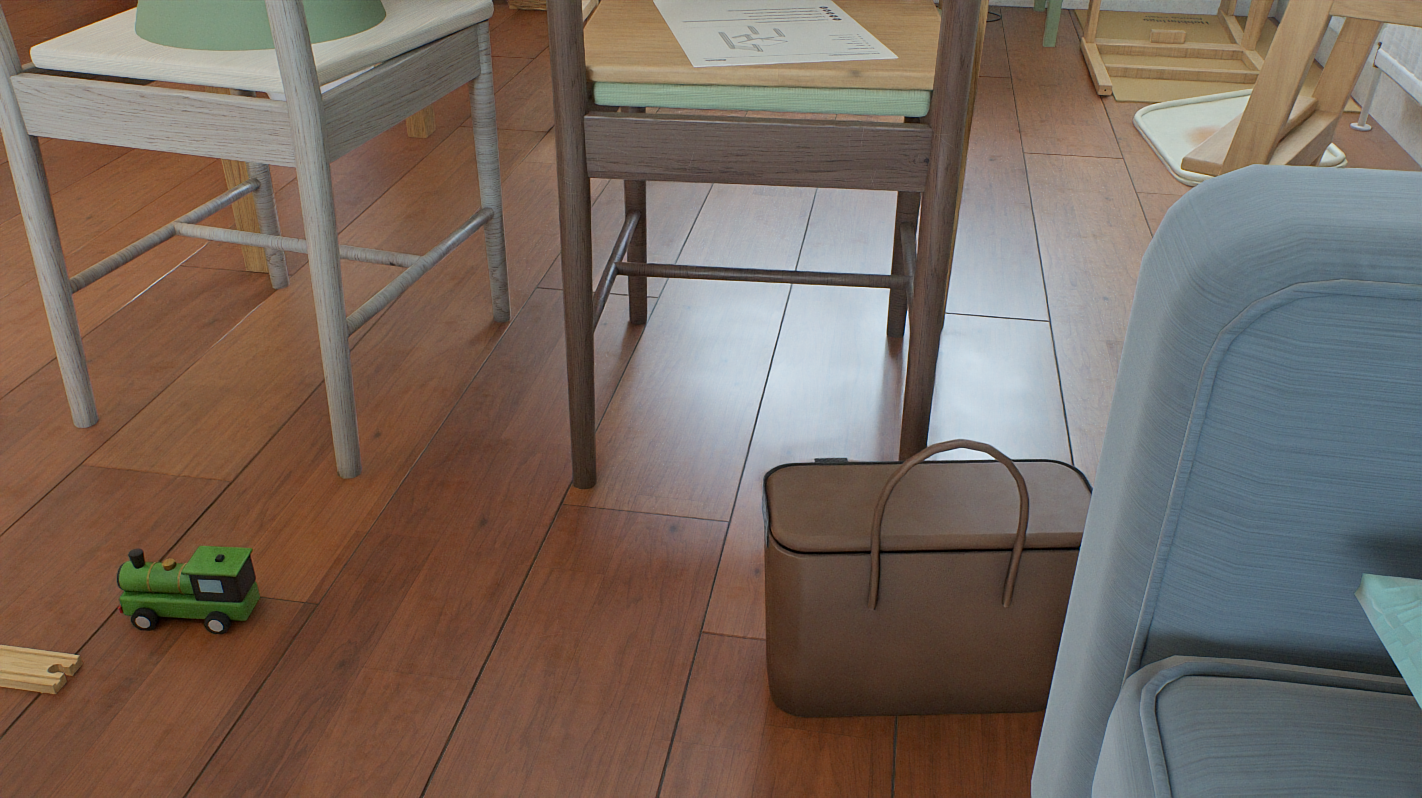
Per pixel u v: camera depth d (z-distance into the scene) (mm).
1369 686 526
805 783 1002
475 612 1184
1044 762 737
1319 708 495
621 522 1313
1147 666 544
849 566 967
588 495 1358
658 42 1256
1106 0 3402
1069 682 678
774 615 1017
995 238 1996
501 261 1675
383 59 1332
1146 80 2785
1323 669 538
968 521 978
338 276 1279
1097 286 1839
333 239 1260
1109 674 611
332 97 1230
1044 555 969
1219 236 520
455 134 2443
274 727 1052
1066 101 2660
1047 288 1832
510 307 1765
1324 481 507
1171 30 2981
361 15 1357
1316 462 503
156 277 1846
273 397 1538
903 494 1010
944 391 1562
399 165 2282
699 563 1253
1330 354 483
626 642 1149
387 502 1344
